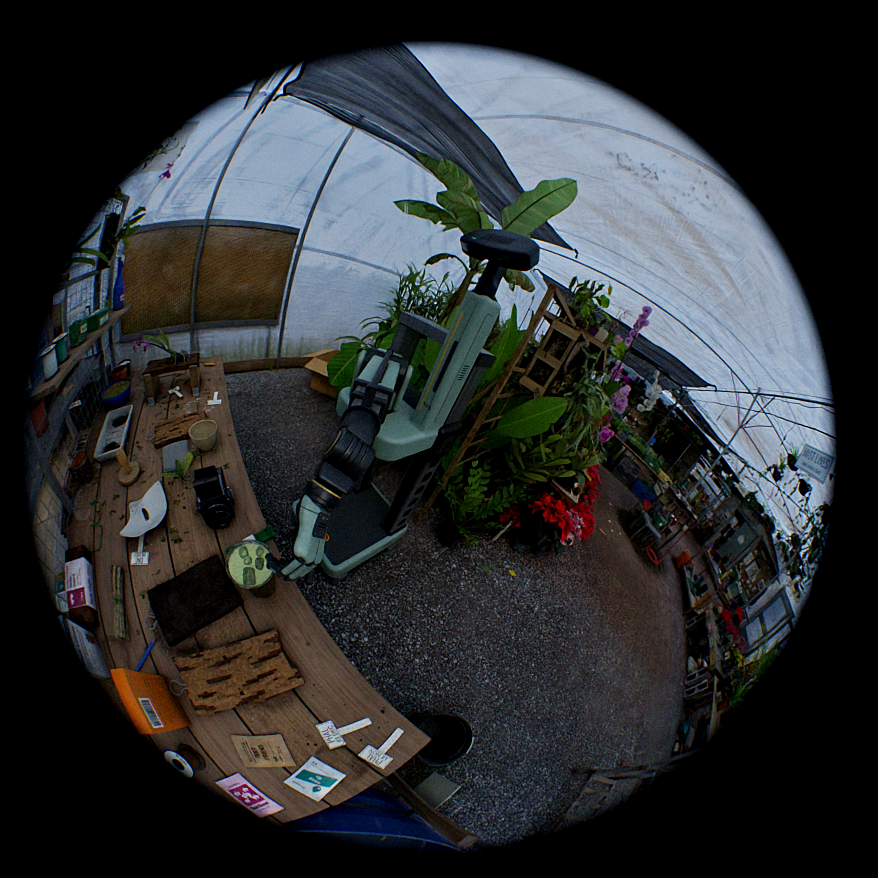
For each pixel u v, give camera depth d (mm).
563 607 1528
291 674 262
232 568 300
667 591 2064
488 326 615
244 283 1652
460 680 928
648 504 3477
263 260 1620
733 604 1974
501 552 1804
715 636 830
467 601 1372
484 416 1191
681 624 1549
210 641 234
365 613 1098
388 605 1185
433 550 1610
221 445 592
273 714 187
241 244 1320
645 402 1191
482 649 1119
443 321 1363
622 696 817
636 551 2593
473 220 1446
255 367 2407
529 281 2353
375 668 869
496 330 2102
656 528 2573
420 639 1078
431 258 1823
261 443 1685
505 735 649
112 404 359
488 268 502
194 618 237
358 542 1172
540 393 1146
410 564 1457
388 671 877
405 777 374
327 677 298
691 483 2717
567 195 1103
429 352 1524
